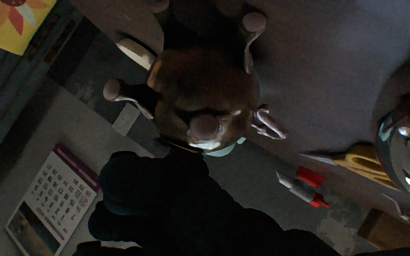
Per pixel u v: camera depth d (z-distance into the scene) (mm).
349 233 495
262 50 125
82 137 767
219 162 613
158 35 212
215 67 110
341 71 100
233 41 121
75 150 764
